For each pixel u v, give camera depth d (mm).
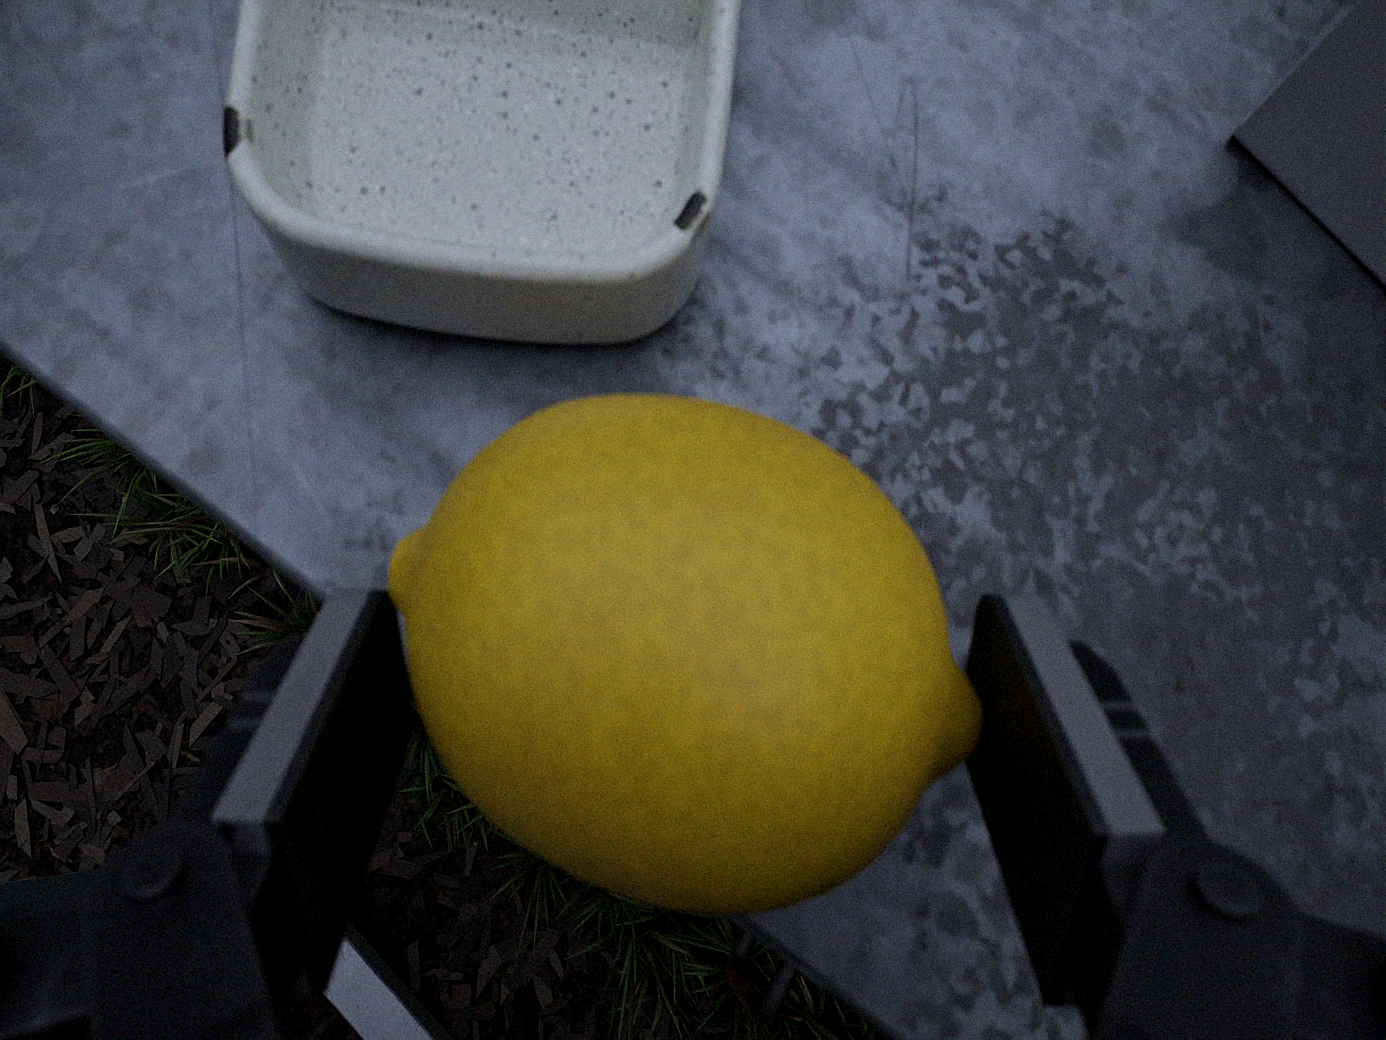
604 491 94
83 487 881
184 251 151
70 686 839
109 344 146
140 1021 67
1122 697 103
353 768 103
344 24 153
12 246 149
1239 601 150
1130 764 94
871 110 165
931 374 155
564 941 826
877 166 163
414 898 823
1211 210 166
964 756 111
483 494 99
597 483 95
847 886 136
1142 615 148
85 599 857
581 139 151
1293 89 154
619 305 135
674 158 152
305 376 147
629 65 155
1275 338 161
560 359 151
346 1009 671
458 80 152
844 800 93
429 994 805
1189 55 173
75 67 156
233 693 850
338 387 147
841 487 100
